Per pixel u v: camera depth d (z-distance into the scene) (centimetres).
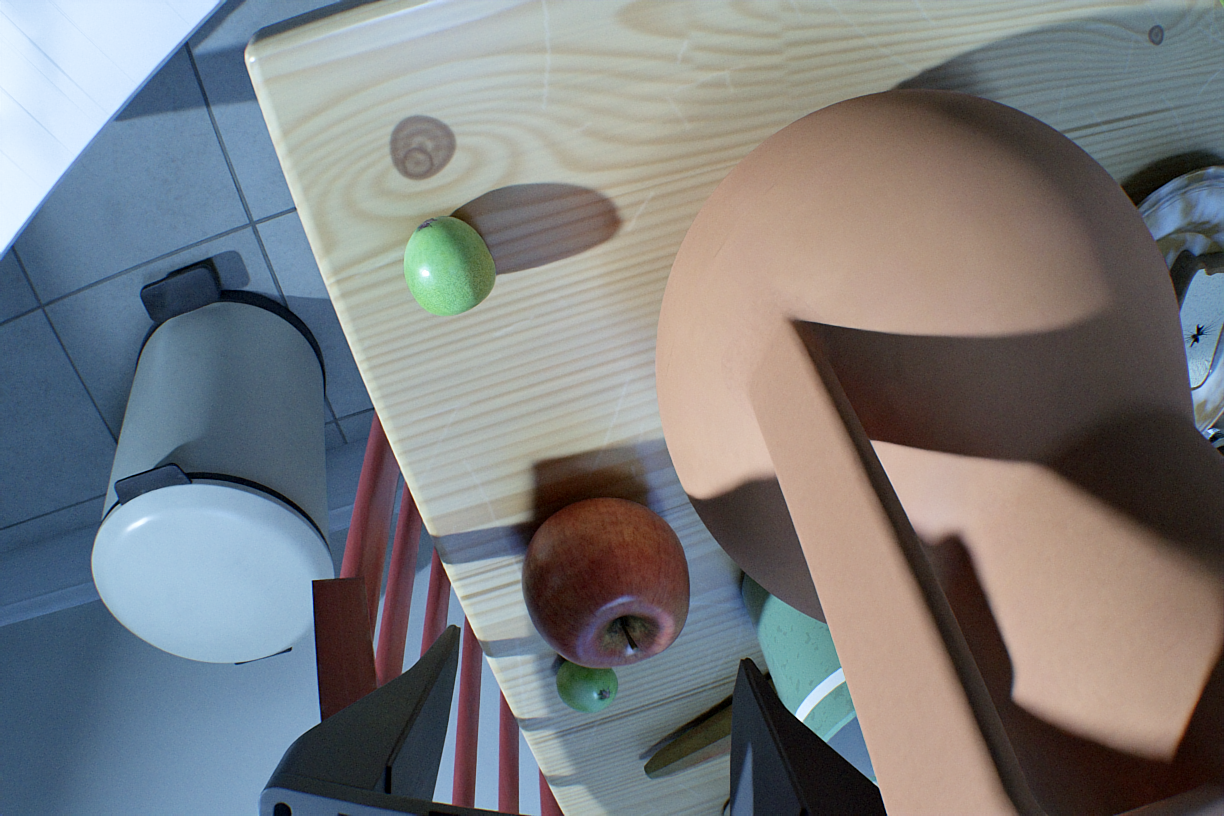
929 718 11.4
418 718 18.4
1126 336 18.2
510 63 25.8
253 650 88.2
